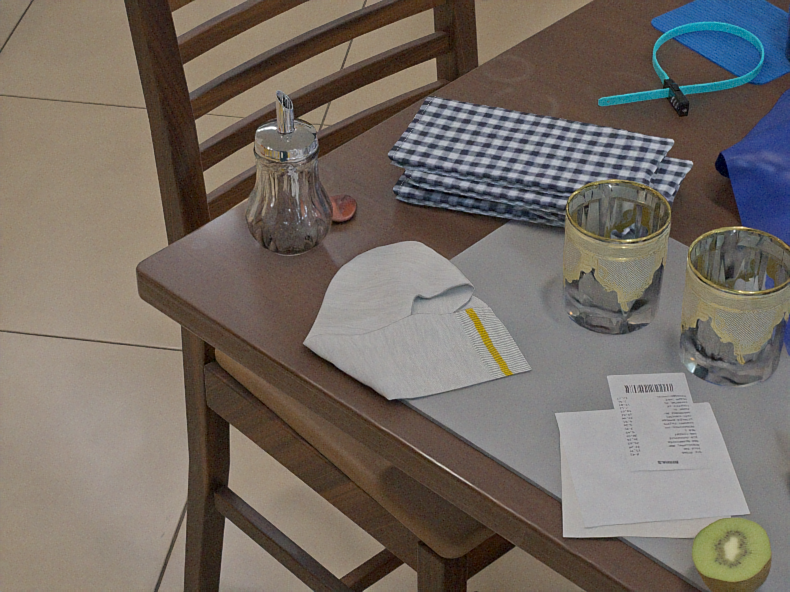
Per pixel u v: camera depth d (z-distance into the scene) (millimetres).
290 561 2026
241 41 3303
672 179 1597
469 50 2053
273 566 2319
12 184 2961
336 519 2382
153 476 2444
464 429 1402
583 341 1482
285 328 1502
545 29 1868
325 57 3261
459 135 1642
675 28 1845
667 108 1755
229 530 2367
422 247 1564
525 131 1644
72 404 2554
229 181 1922
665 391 1434
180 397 2565
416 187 1634
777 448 1385
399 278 1519
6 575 2307
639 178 1580
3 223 2880
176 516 2387
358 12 1960
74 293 2744
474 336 1480
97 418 2532
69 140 3058
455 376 1445
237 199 1925
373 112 2023
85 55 3266
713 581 1241
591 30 1866
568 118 1742
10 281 2767
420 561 1768
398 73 3219
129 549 2342
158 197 2933
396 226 1609
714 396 1431
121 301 2729
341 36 1949
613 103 1751
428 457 1386
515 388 1438
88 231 2863
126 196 2935
